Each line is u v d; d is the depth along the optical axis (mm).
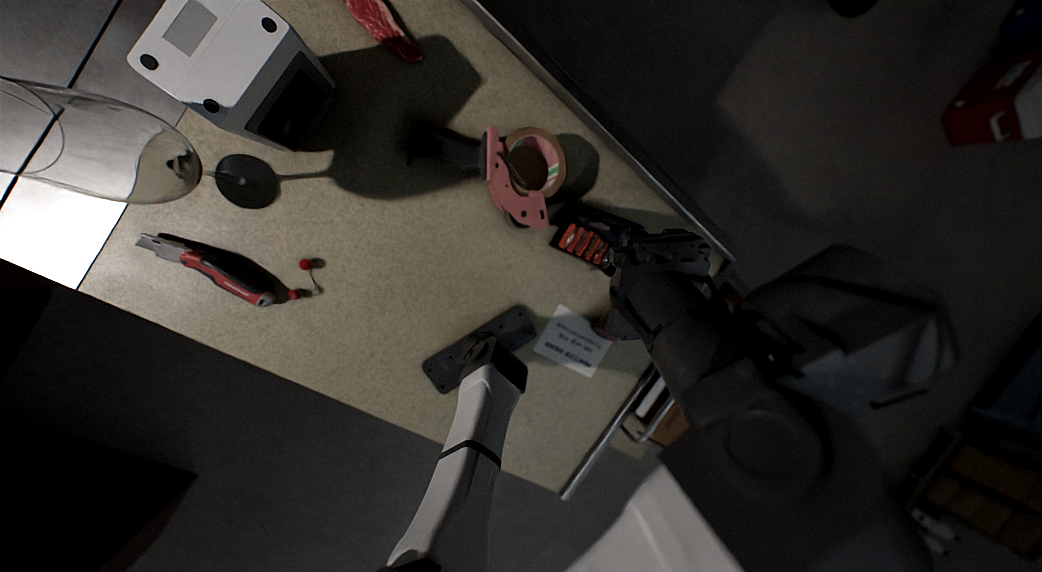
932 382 126
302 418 1303
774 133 1572
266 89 291
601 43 1273
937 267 2128
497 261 504
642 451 1156
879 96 1686
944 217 2033
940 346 119
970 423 2708
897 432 2452
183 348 1144
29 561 846
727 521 106
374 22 388
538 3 1185
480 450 286
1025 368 2480
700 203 1554
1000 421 2481
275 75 289
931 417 2529
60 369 1068
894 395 2332
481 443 294
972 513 2302
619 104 1346
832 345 130
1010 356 2602
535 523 1740
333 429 1345
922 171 1891
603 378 606
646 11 1290
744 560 97
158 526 1180
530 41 423
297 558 1434
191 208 392
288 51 284
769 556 93
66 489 1000
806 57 1523
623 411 623
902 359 130
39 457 1026
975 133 1771
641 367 623
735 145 1531
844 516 89
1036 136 1615
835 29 1529
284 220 419
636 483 1866
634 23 1288
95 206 369
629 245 242
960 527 2615
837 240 1841
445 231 474
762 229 1685
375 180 436
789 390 122
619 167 520
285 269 432
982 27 1760
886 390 138
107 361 1096
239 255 415
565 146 491
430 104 432
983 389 2623
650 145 1422
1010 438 2623
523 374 408
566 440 616
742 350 165
